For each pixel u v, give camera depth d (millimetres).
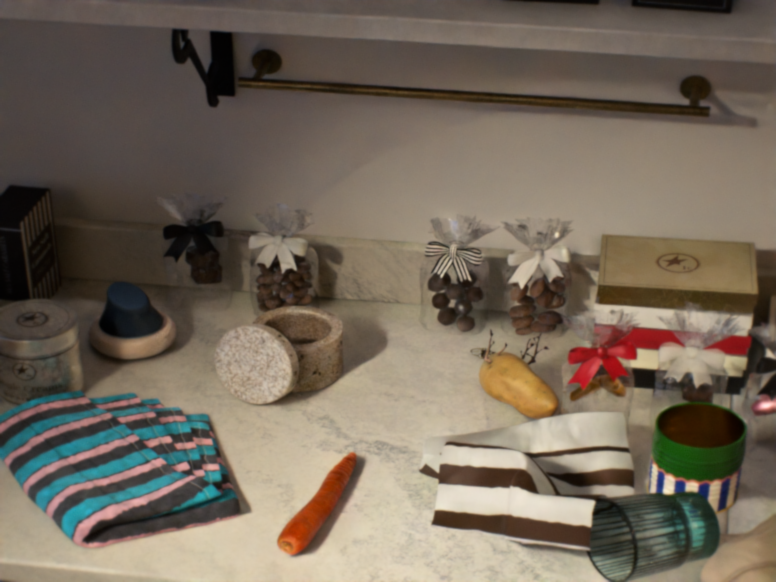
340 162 2012
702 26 1649
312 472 1806
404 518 1743
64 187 2083
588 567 1680
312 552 1698
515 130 1958
